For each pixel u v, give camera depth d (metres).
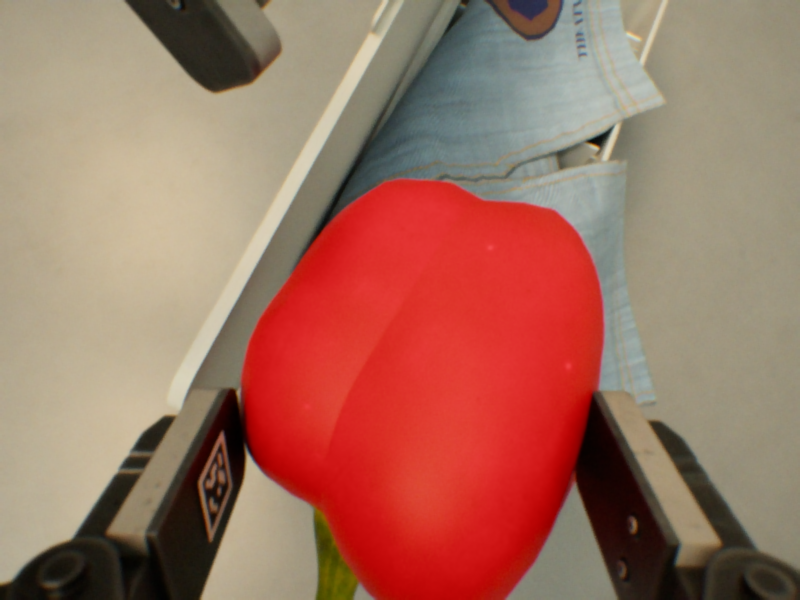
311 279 0.109
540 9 0.296
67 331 0.310
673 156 0.381
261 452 0.105
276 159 0.349
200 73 0.097
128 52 0.357
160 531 0.076
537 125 0.299
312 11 0.380
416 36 0.264
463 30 0.285
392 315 0.102
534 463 0.089
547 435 0.091
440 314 0.099
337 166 0.220
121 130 0.343
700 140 0.387
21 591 0.066
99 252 0.323
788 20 0.423
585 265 0.112
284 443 0.100
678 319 0.351
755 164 0.387
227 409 0.104
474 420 0.089
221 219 0.336
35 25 0.355
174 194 0.336
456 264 0.106
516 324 0.097
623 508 0.088
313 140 0.158
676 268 0.360
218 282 0.326
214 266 0.328
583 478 0.108
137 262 0.324
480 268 0.104
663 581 0.076
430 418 0.090
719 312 0.355
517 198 0.276
